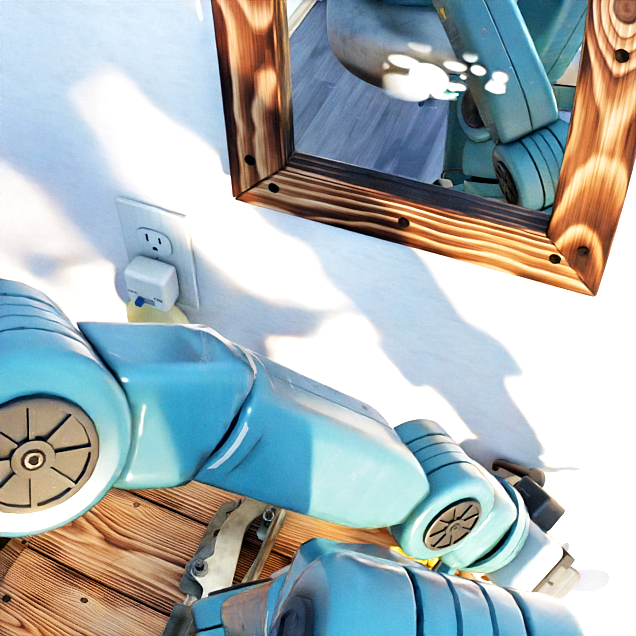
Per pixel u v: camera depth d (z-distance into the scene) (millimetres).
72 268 900
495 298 615
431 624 212
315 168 619
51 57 716
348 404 465
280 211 655
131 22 644
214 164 692
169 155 714
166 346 408
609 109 451
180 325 438
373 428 453
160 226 769
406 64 525
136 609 808
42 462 351
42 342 352
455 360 679
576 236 516
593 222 502
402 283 660
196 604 492
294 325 764
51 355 347
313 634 224
